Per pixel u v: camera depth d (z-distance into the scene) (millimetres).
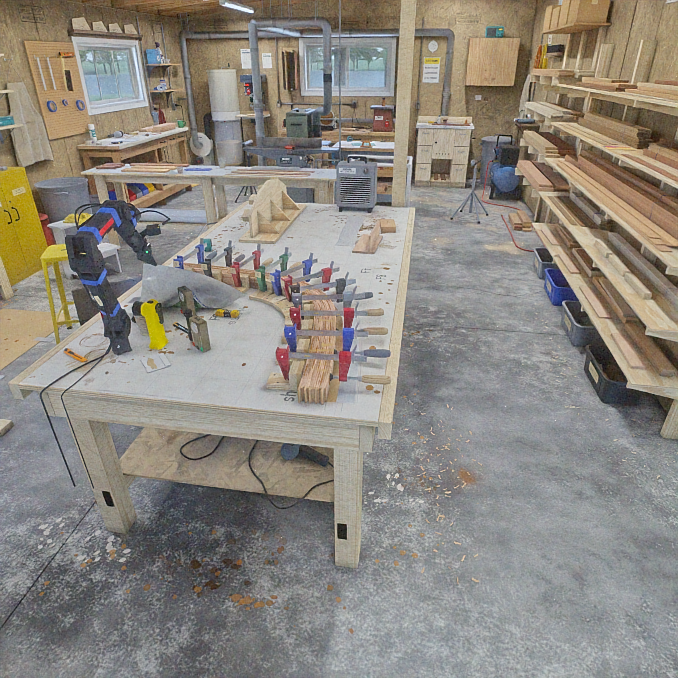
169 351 1739
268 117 8175
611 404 2771
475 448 2460
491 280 4349
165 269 1847
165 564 1887
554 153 4481
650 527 2029
